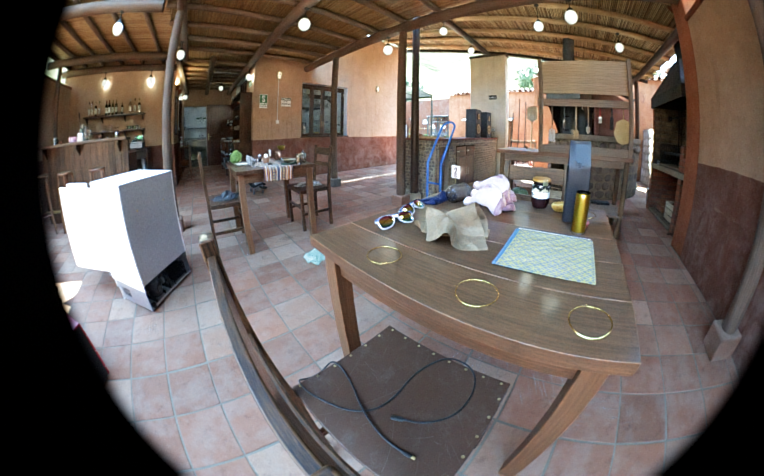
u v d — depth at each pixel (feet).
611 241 1.804
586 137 11.391
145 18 4.040
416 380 1.466
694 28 2.928
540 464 0.928
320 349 2.985
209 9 6.120
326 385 1.293
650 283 3.572
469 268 1.702
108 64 4.705
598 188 11.416
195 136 26.029
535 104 21.695
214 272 0.697
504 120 19.434
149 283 2.154
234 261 4.981
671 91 5.852
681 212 4.441
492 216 2.855
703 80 3.047
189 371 1.386
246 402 1.487
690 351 1.169
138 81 7.507
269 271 4.991
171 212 3.365
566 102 7.568
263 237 6.818
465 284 1.485
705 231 2.777
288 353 2.706
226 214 8.186
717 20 1.685
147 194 2.552
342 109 21.389
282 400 0.391
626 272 4.409
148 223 2.468
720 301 1.309
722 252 1.804
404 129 11.260
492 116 20.079
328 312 3.995
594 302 1.062
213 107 20.672
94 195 1.277
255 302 3.709
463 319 1.138
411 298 1.342
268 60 14.506
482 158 17.412
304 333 3.269
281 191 13.005
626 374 0.525
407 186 13.337
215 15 7.109
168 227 3.164
